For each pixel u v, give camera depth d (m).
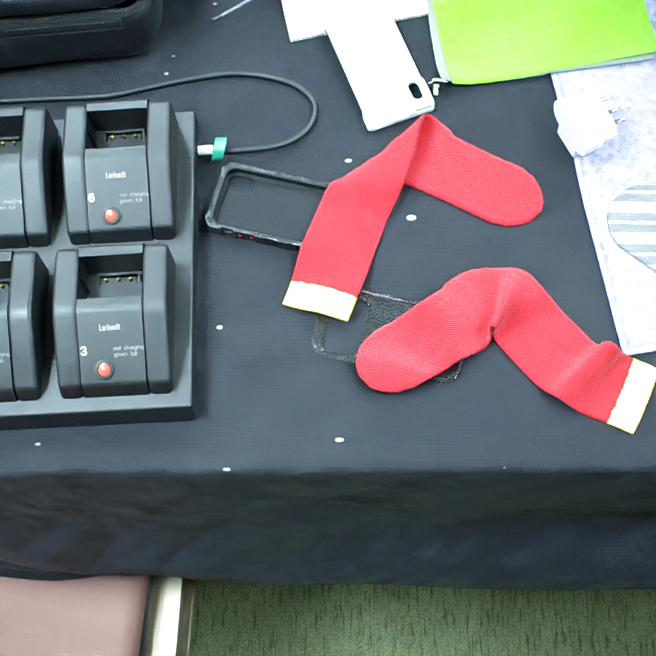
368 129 1.219
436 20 1.265
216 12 1.292
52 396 1.086
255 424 1.095
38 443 1.096
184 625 1.421
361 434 1.084
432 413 1.090
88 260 1.094
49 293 1.129
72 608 1.307
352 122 1.226
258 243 1.174
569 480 1.091
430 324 1.116
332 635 1.745
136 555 1.260
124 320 1.066
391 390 1.090
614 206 1.164
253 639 1.749
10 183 1.135
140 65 1.269
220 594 1.778
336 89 1.244
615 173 1.181
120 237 1.143
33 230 1.138
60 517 1.192
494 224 1.169
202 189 1.202
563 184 1.184
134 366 1.069
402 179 1.173
